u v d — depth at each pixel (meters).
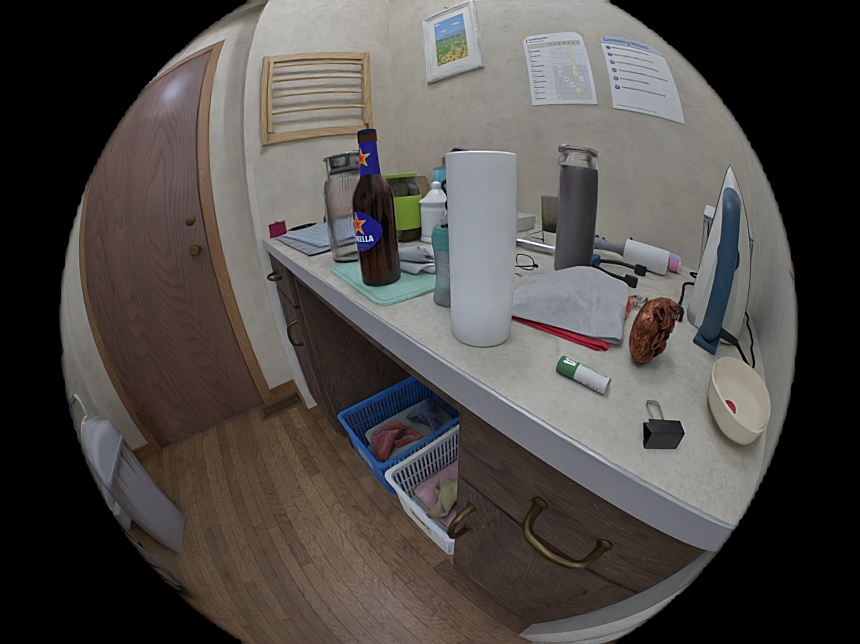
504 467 0.274
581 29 0.373
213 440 1.189
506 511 0.301
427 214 0.622
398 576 0.703
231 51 0.592
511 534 0.312
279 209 1.027
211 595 0.396
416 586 0.668
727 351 0.223
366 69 0.919
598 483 0.162
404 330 0.322
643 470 0.139
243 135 0.814
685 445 0.143
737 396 0.149
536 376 0.240
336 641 0.418
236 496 0.923
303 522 0.873
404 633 0.489
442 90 0.885
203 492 0.891
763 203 0.152
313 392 1.302
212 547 0.649
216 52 0.519
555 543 0.243
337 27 0.740
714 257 0.227
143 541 0.384
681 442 0.147
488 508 0.335
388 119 1.149
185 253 0.955
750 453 0.092
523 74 0.626
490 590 0.501
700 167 0.369
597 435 0.175
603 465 0.155
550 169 0.734
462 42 0.690
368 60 0.913
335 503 0.967
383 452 1.045
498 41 0.603
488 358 0.268
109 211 0.542
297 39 0.677
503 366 0.256
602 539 0.184
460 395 0.264
